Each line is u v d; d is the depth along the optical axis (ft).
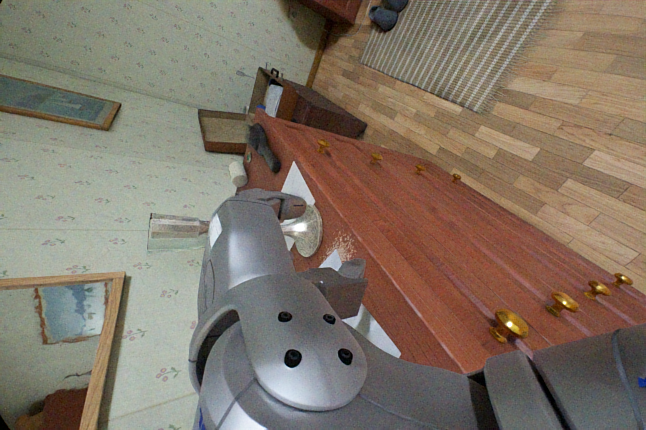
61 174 3.009
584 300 1.632
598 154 2.637
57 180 2.909
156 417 1.594
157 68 6.072
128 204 2.996
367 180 1.979
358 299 0.545
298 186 1.636
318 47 7.266
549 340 1.083
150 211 3.032
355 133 5.563
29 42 5.063
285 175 1.815
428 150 4.284
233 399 0.195
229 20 6.128
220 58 6.474
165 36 5.818
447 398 0.228
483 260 1.547
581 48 2.805
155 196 3.288
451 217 1.995
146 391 1.676
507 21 3.408
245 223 0.441
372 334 1.015
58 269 2.111
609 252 2.532
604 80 2.644
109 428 1.489
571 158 2.800
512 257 1.756
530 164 3.095
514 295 1.303
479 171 3.579
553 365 0.182
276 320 0.264
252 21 6.324
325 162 1.992
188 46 6.081
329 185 1.609
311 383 0.210
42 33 5.070
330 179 1.702
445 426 0.202
